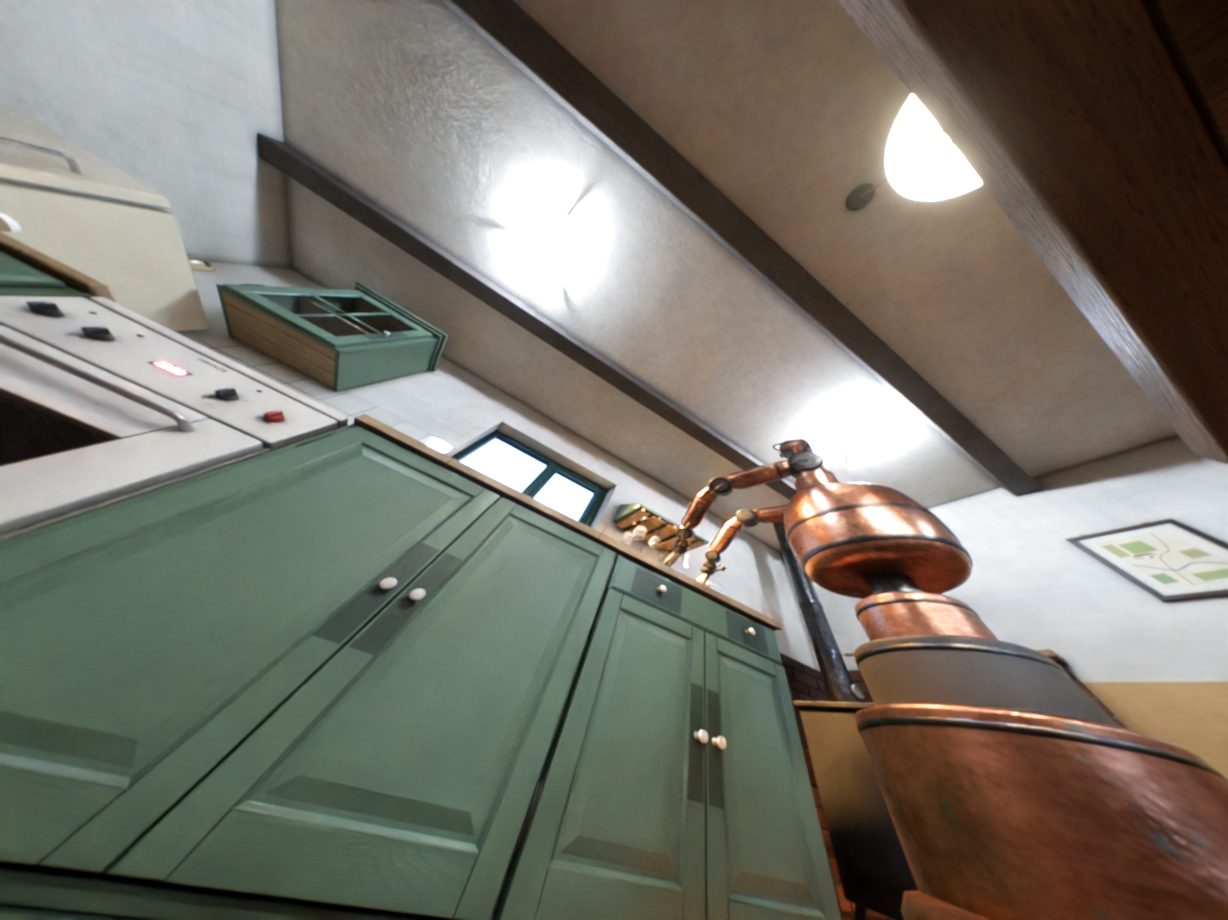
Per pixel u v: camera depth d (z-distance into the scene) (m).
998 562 1.760
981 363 1.556
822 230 1.329
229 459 0.596
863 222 1.287
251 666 0.424
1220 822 0.320
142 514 0.464
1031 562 1.661
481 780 0.466
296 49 1.264
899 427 1.877
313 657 0.458
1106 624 1.346
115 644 0.377
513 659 0.601
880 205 1.243
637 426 2.271
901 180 0.832
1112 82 0.192
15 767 0.301
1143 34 0.180
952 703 0.482
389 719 0.458
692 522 1.226
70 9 0.936
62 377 0.527
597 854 0.481
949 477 2.049
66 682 0.344
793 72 1.064
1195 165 0.207
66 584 0.388
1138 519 1.498
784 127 1.152
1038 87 0.198
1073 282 0.273
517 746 0.518
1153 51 0.183
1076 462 1.810
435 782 0.440
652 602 0.899
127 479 0.484
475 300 1.851
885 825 0.926
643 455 2.463
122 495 0.491
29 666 0.339
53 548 0.400
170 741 0.356
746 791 0.670
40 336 0.555
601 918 0.436
